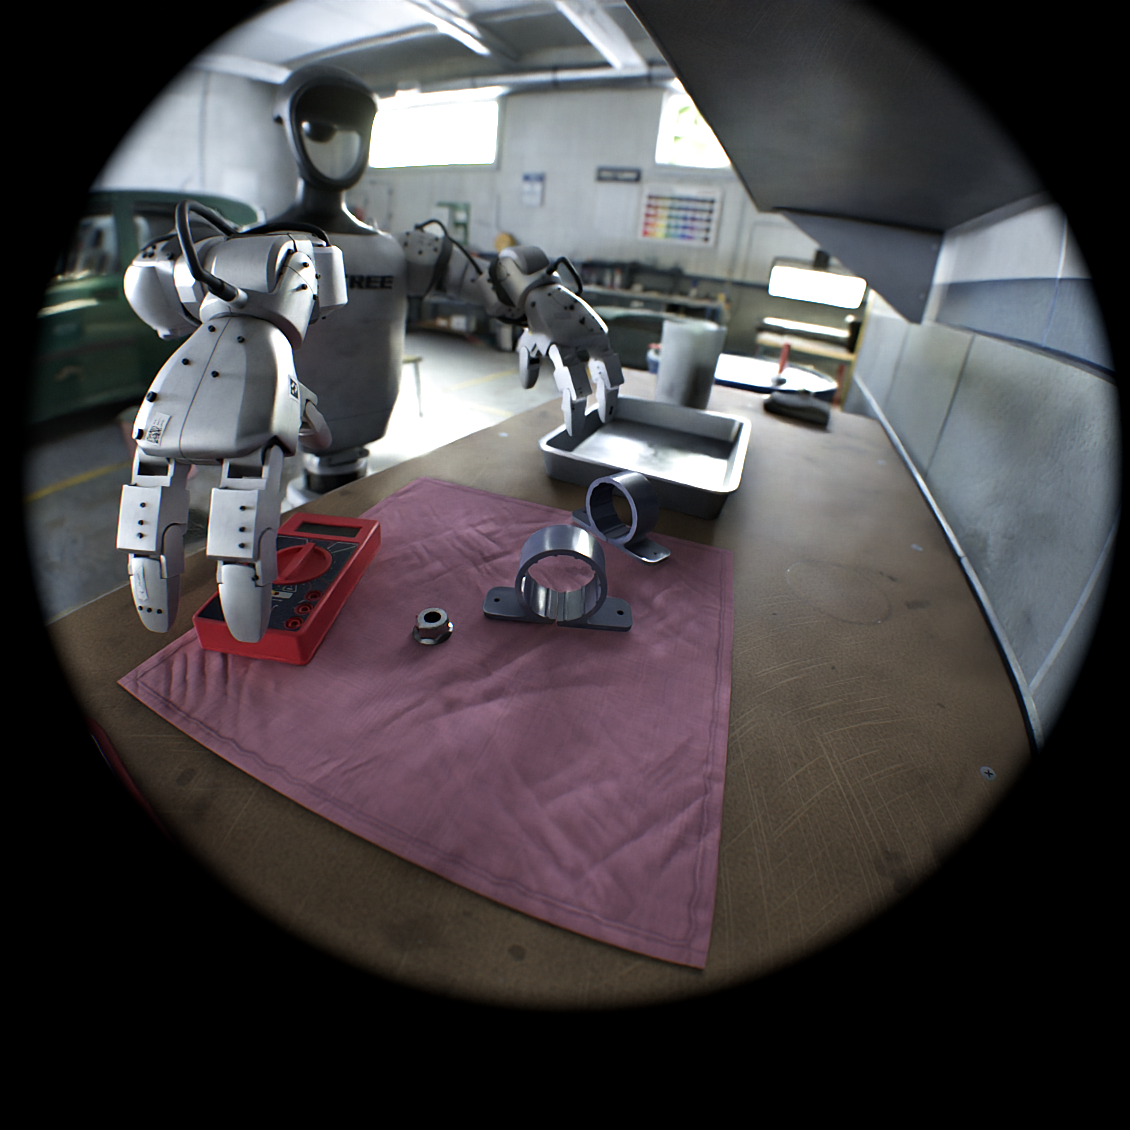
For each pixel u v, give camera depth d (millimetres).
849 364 2940
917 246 783
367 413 659
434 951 146
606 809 208
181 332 355
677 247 5488
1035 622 301
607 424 732
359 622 301
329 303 323
